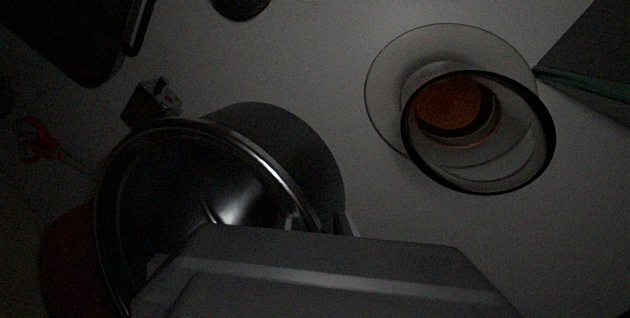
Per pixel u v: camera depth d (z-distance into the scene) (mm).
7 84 458
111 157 184
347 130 252
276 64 274
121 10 347
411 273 83
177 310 71
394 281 80
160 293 86
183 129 158
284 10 267
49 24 407
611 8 161
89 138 395
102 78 363
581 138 190
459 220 222
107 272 195
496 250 214
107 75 339
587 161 190
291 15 264
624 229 185
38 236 448
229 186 262
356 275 81
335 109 255
